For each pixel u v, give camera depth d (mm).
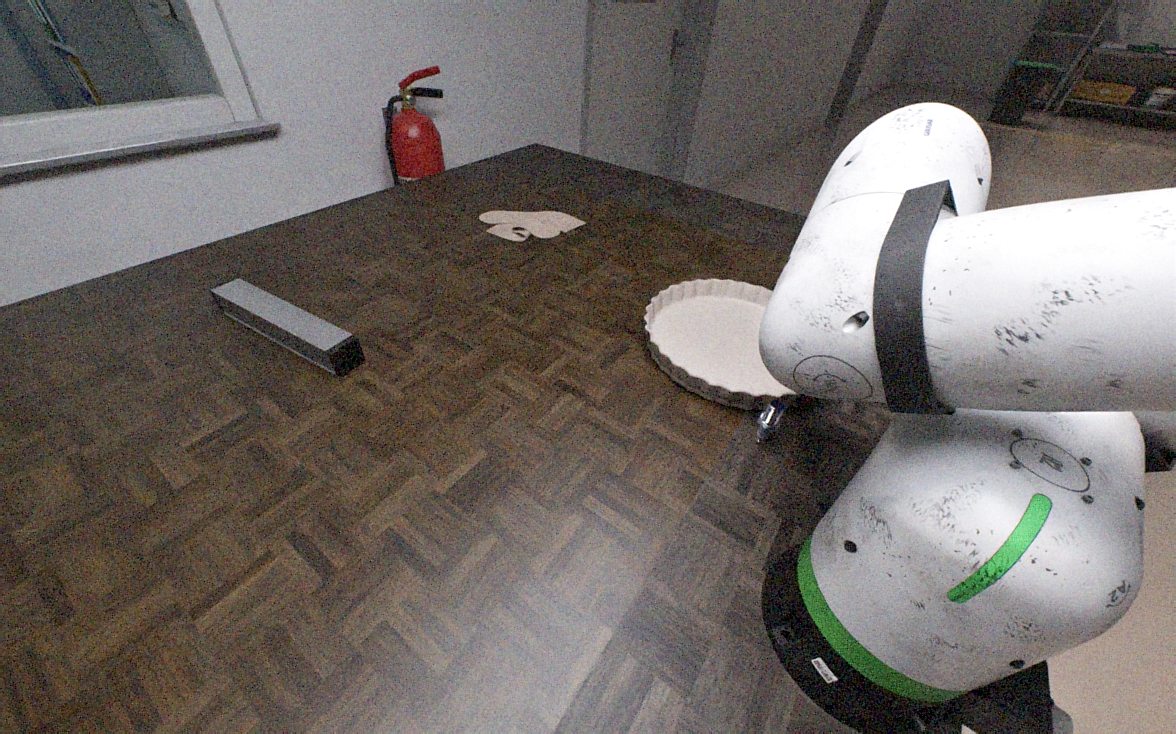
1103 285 173
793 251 306
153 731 332
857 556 300
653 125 2843
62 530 442
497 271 865
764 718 356
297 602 403
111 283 772
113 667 360
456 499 489
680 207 1158
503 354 678
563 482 512
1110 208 182
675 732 346
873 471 299
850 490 323
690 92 2773
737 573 442
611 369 664
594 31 2089
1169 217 168
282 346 668
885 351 230
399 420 570
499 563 438
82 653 366
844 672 338
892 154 291
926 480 257
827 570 332
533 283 838
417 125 1272
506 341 702
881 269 232
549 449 546
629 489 509
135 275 794
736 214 1140
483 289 814
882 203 269
